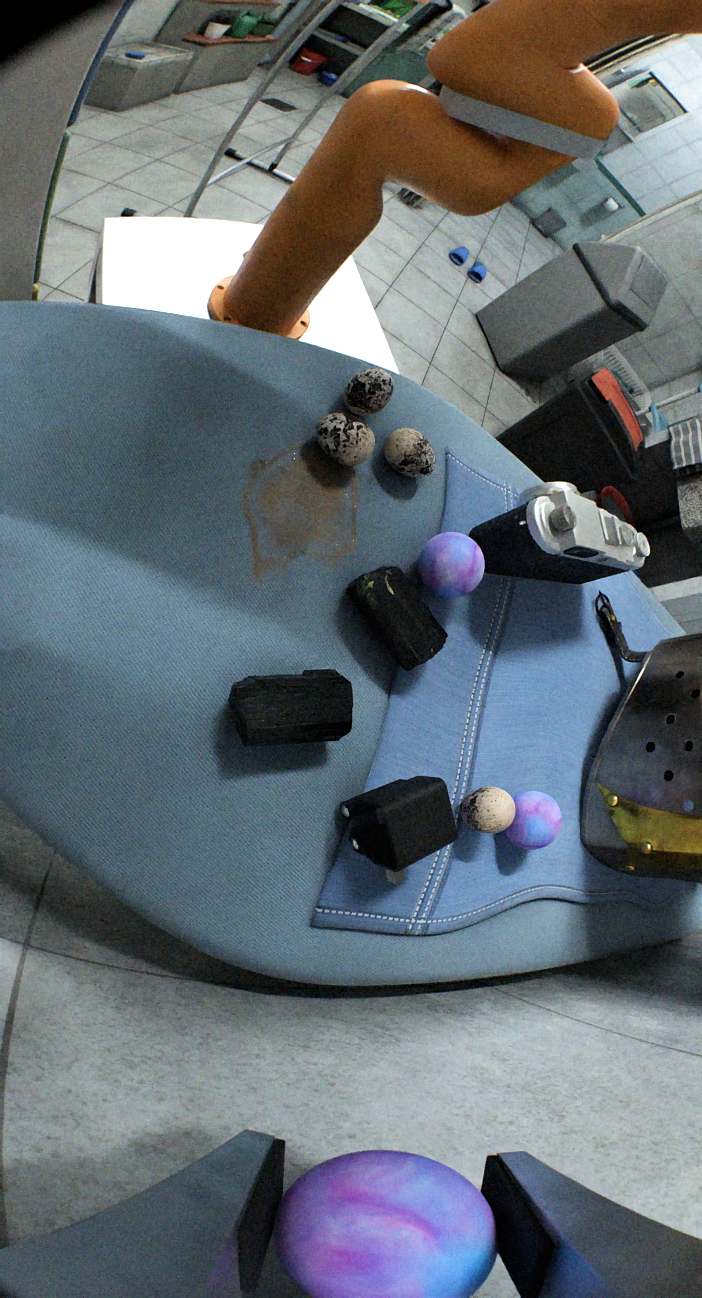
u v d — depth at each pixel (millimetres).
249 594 200
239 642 195
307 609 218
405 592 223
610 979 345
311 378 229
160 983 170
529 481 351
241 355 201
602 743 336
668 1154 91
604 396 1321
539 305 1546
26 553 134
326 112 1304
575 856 330
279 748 202
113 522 160
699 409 2155
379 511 252
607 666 388
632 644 425
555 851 315
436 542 240
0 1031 74
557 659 340
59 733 140
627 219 2409
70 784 141
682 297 1799
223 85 834
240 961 175
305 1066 141
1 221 103
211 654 186
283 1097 114
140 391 165
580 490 1643
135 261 295
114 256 277
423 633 230
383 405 237
